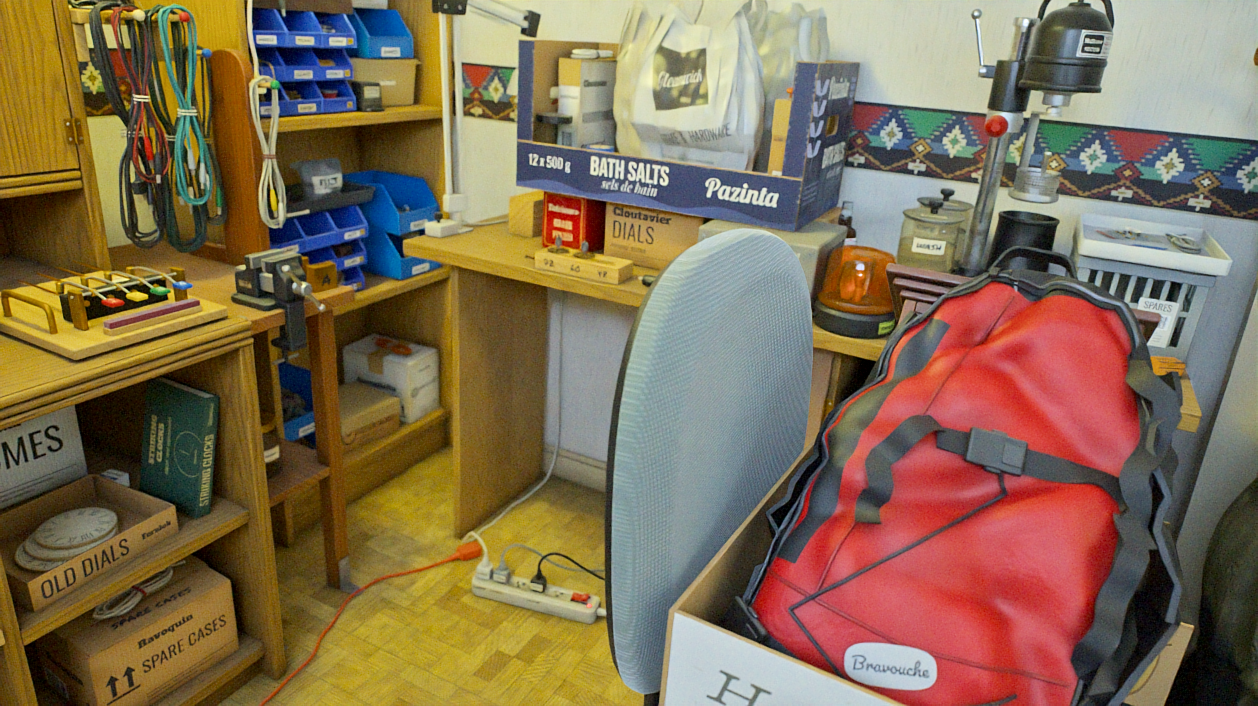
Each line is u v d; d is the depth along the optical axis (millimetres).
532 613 1692
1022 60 1286
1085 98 1412
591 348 2044
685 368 589
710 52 1409
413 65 1950
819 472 637
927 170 1563
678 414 581
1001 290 671
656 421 566
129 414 1443
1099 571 570
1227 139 1339
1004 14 1431
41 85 1225
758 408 765
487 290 1784
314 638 1584
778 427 817
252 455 1313
